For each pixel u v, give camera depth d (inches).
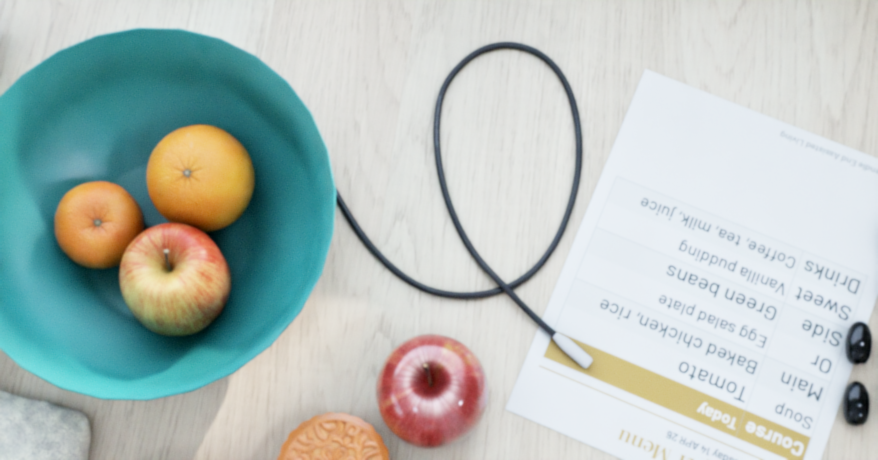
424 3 41.71
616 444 37.94
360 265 39.44
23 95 37.60
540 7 41.65
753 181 40.04
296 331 38.91
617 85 40.94
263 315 37.77
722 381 38.42
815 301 39.04
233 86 38.81
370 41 41.37
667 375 38.47
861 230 39.61
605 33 41.41
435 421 35.50
